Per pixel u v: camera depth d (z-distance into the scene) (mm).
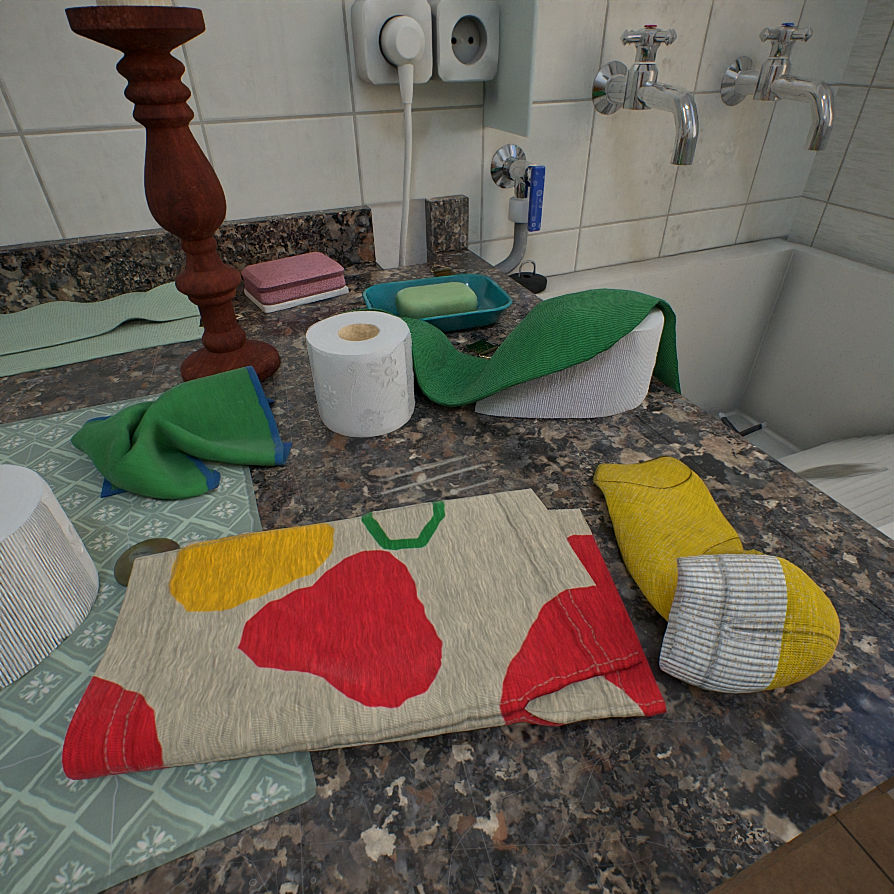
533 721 211
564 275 784
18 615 226
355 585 262
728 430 375
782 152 827
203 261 392
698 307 858
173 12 304
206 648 235
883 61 745
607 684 226
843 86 796
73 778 195
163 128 343
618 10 627
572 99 662
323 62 546
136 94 328
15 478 244
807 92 645
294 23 521
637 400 395
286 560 275
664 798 196
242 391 378
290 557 276
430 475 341
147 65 320
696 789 198
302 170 591
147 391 425
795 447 947
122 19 294
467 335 497
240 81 529
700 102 729
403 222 612
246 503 321
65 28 464
